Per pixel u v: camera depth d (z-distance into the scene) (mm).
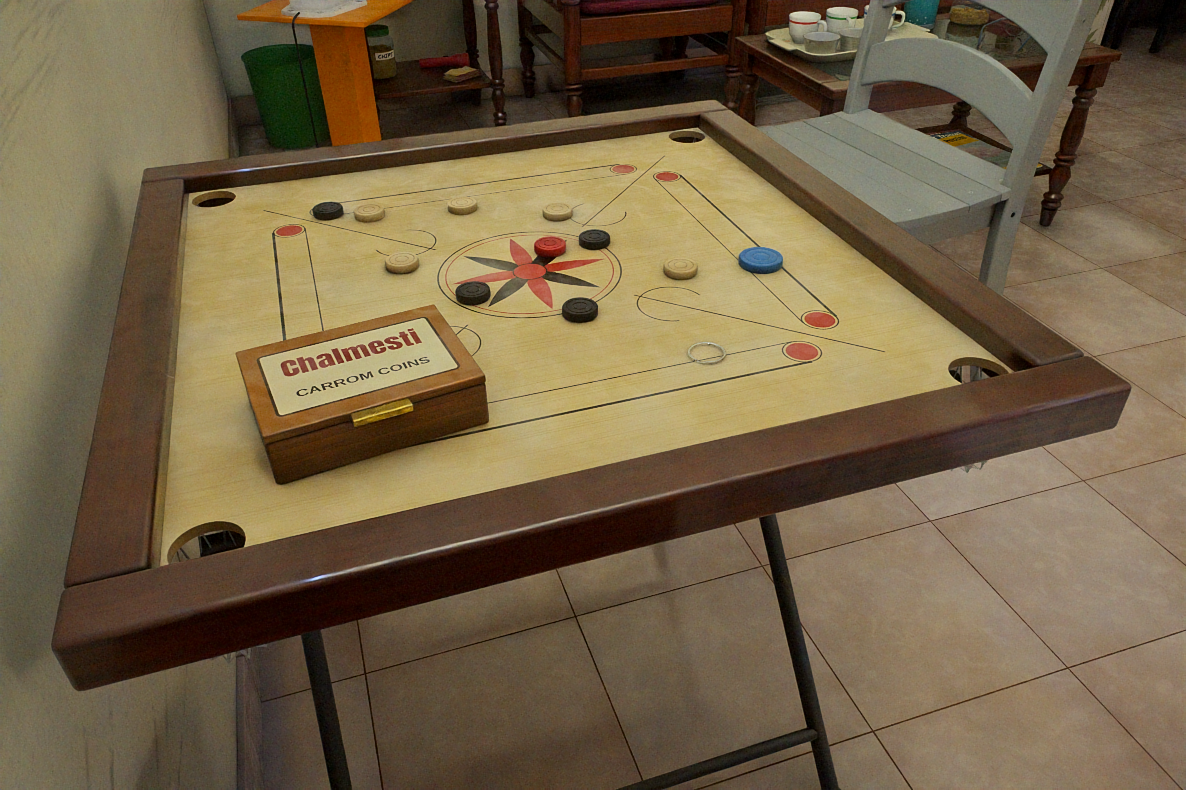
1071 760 1121
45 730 529
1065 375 646
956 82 1513
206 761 889
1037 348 676
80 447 698
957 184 1467
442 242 882
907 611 1315
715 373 689
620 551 560
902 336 728
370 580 506
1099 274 2142
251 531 555
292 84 2790
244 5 2906
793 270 824
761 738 1149
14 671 503
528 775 1112
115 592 491
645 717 1176
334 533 525
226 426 642
